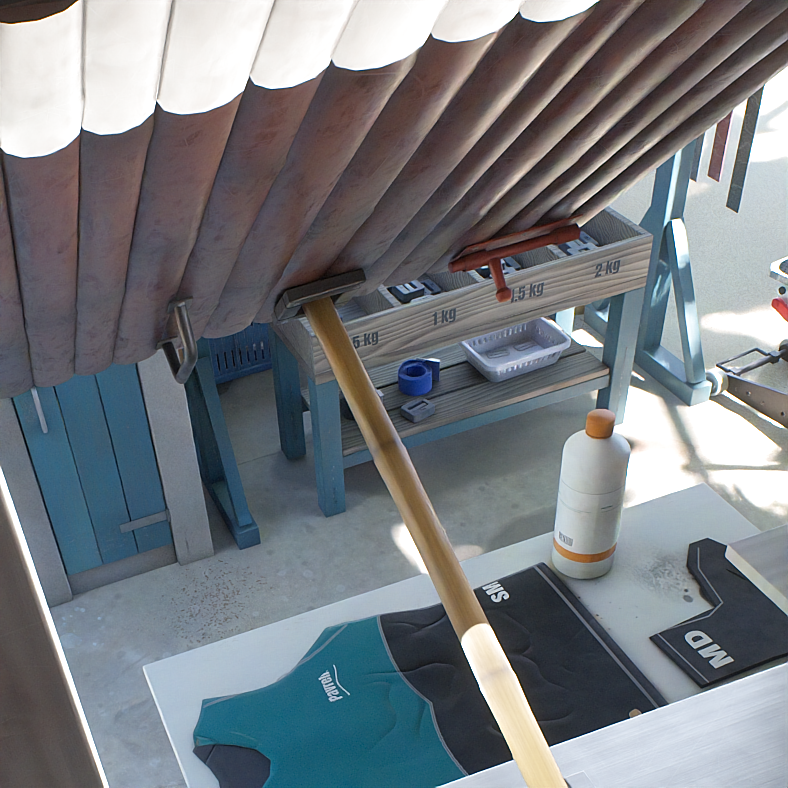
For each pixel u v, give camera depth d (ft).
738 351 10.671
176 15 1.341
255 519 9.861
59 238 1.939
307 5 1.394
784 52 2.215
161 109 1.586
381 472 2.782
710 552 5.074
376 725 4.629
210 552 9.533
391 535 9.444
